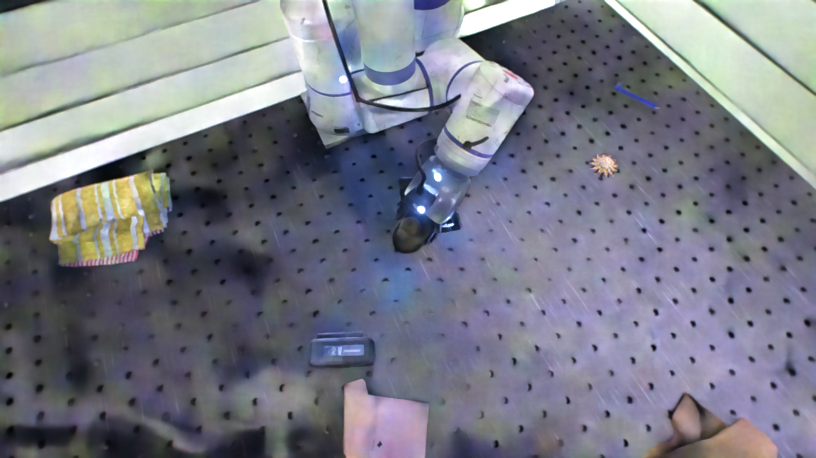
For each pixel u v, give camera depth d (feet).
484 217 2.622
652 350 2.264
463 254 2.502
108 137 4.954
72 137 4.750
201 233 2.580
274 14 4.600
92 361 2.218
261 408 2.104
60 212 2.416
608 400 2.113
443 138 1.988
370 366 2.198
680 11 4.520
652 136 2.924
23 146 4.555
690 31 4.515
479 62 1.926
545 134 2.938
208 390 2.146
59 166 4.993
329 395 2.132
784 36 3.731
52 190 2.742
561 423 2.064
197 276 2.445
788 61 3.790
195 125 5.443
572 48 3.360
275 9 4.551
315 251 2.517
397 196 2.700
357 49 2.287
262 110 3.061
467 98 1.842
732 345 2.238
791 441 2.020
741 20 4.008
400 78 1.842
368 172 2.791
